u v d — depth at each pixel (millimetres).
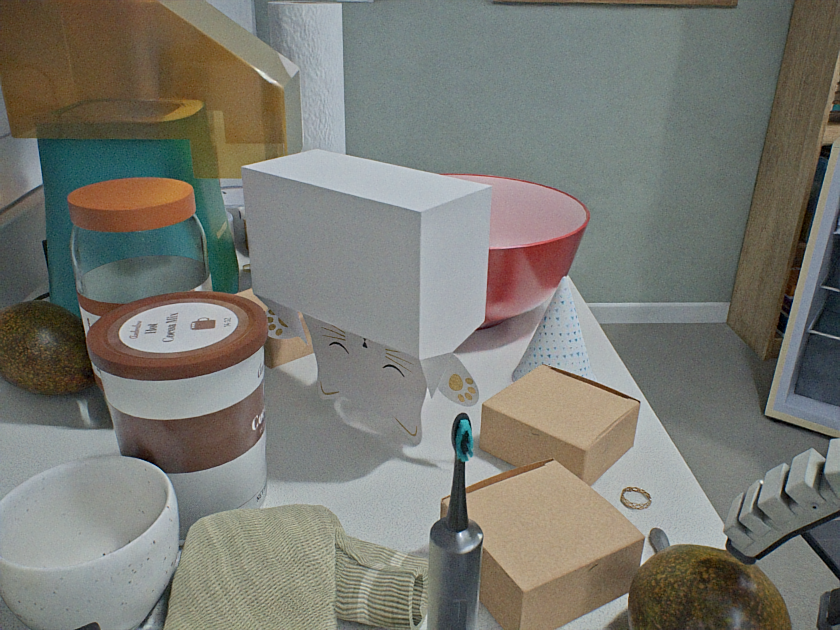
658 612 325
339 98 975
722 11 2393
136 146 610
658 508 478
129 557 343
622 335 2751
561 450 482
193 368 380
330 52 938
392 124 2491
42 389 565
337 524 418
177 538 380
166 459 407
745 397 2358
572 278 2768
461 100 2469
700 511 476
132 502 414
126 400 393
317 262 485
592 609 398
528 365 610
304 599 378
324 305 495
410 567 382
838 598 308
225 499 431
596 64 2443
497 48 2405
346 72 2412
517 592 365
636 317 2840
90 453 522
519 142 2539
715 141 2574
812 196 2374
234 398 408
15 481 492
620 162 2588
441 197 440
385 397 543
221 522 399
